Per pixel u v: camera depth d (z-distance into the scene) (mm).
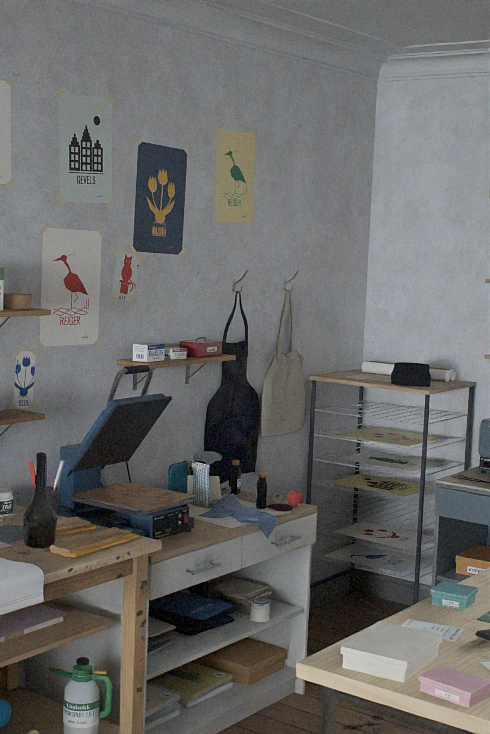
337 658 2604
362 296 5809
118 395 4406
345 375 5542
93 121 4148
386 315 5777
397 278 5725
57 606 3837
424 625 2850
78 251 4153
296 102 5168
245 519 4211
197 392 4800
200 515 4277
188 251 4659
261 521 4224
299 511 4416
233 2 4428
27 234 3948
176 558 3824
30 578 3150
